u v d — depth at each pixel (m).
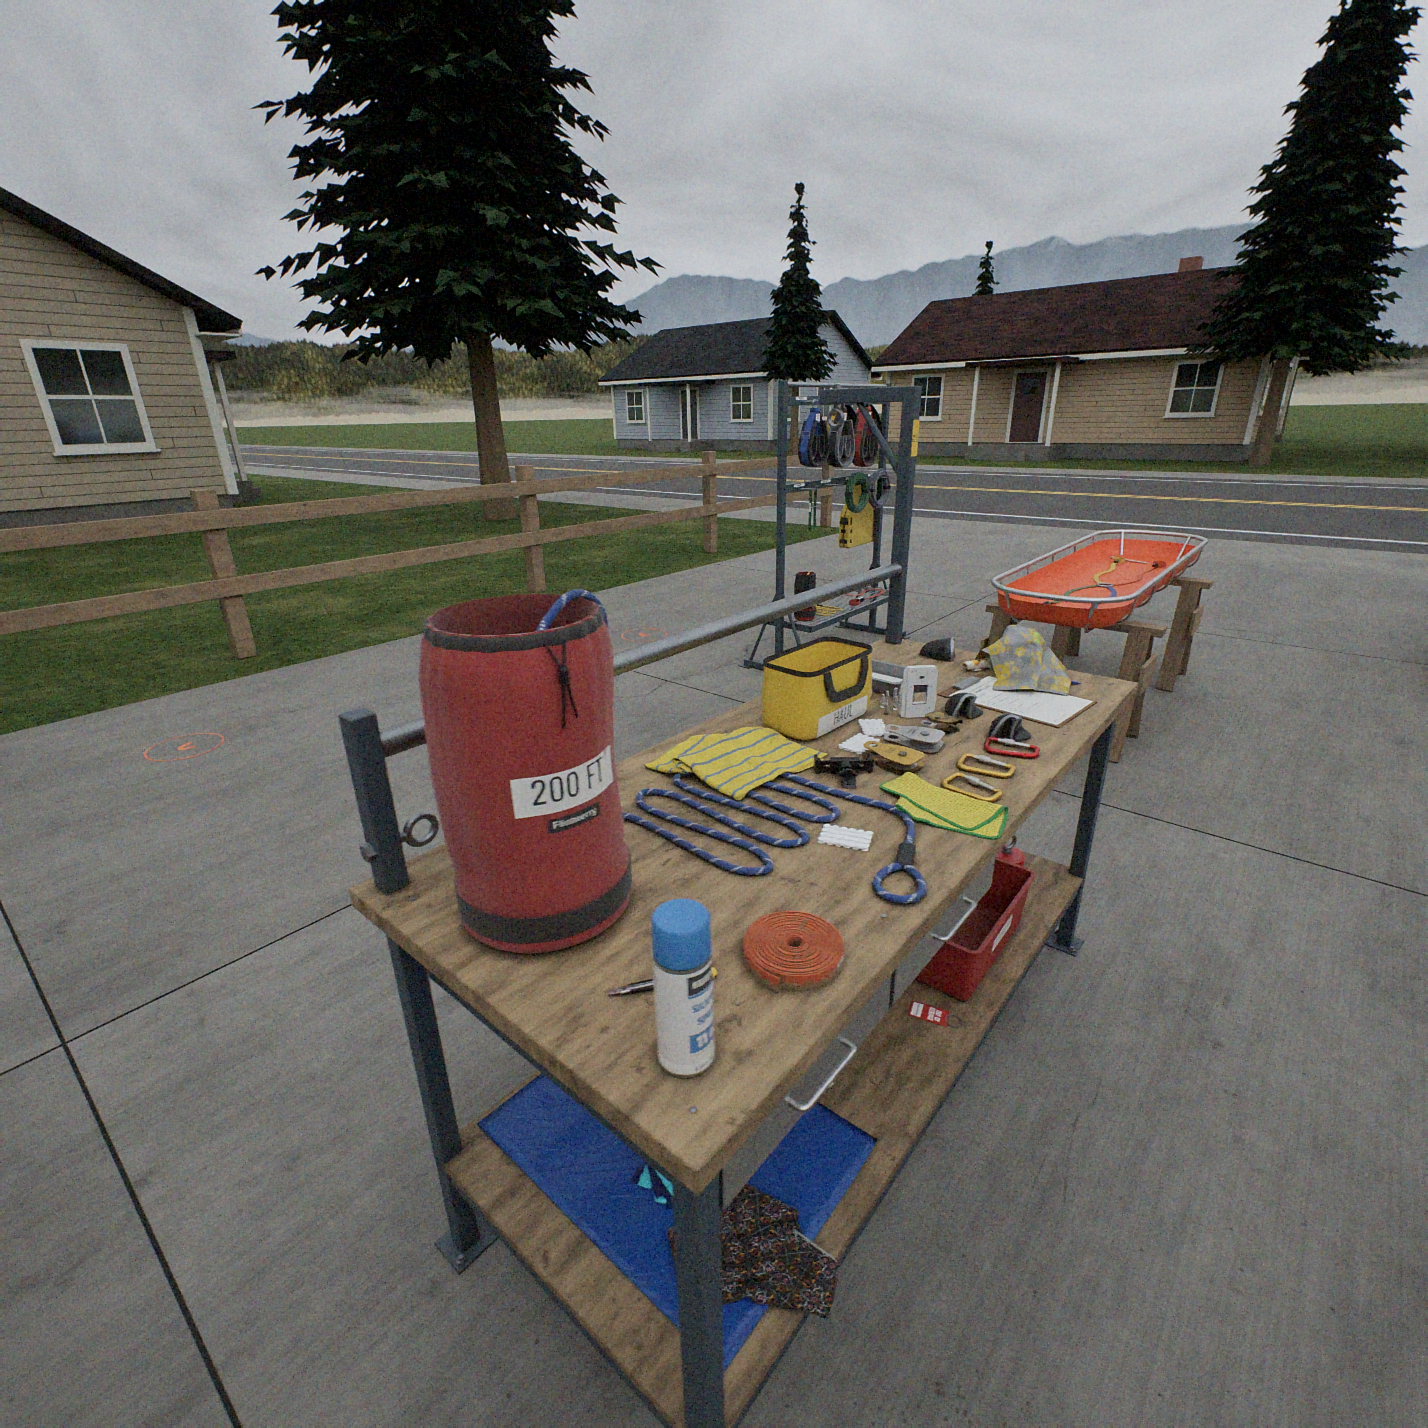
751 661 4.836
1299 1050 1.914
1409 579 6.839
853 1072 1.563
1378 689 4.274
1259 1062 1.882
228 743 3.871
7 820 3.161
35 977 2.276
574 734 0.936
